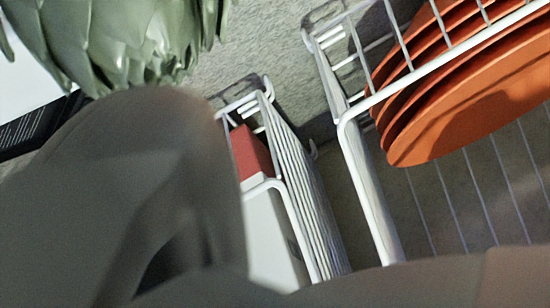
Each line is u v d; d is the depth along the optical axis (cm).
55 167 10.6
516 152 126.6
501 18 93.4
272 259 97.2
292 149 104.8
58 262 9.2
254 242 97.4
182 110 12.2
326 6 92.4
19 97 63.1
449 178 126.4
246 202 98.0
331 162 127.2
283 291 9.0
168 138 11.5
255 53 93.2
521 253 15.4
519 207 125.7
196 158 11.4
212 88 94.9
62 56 39.7
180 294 8.6
